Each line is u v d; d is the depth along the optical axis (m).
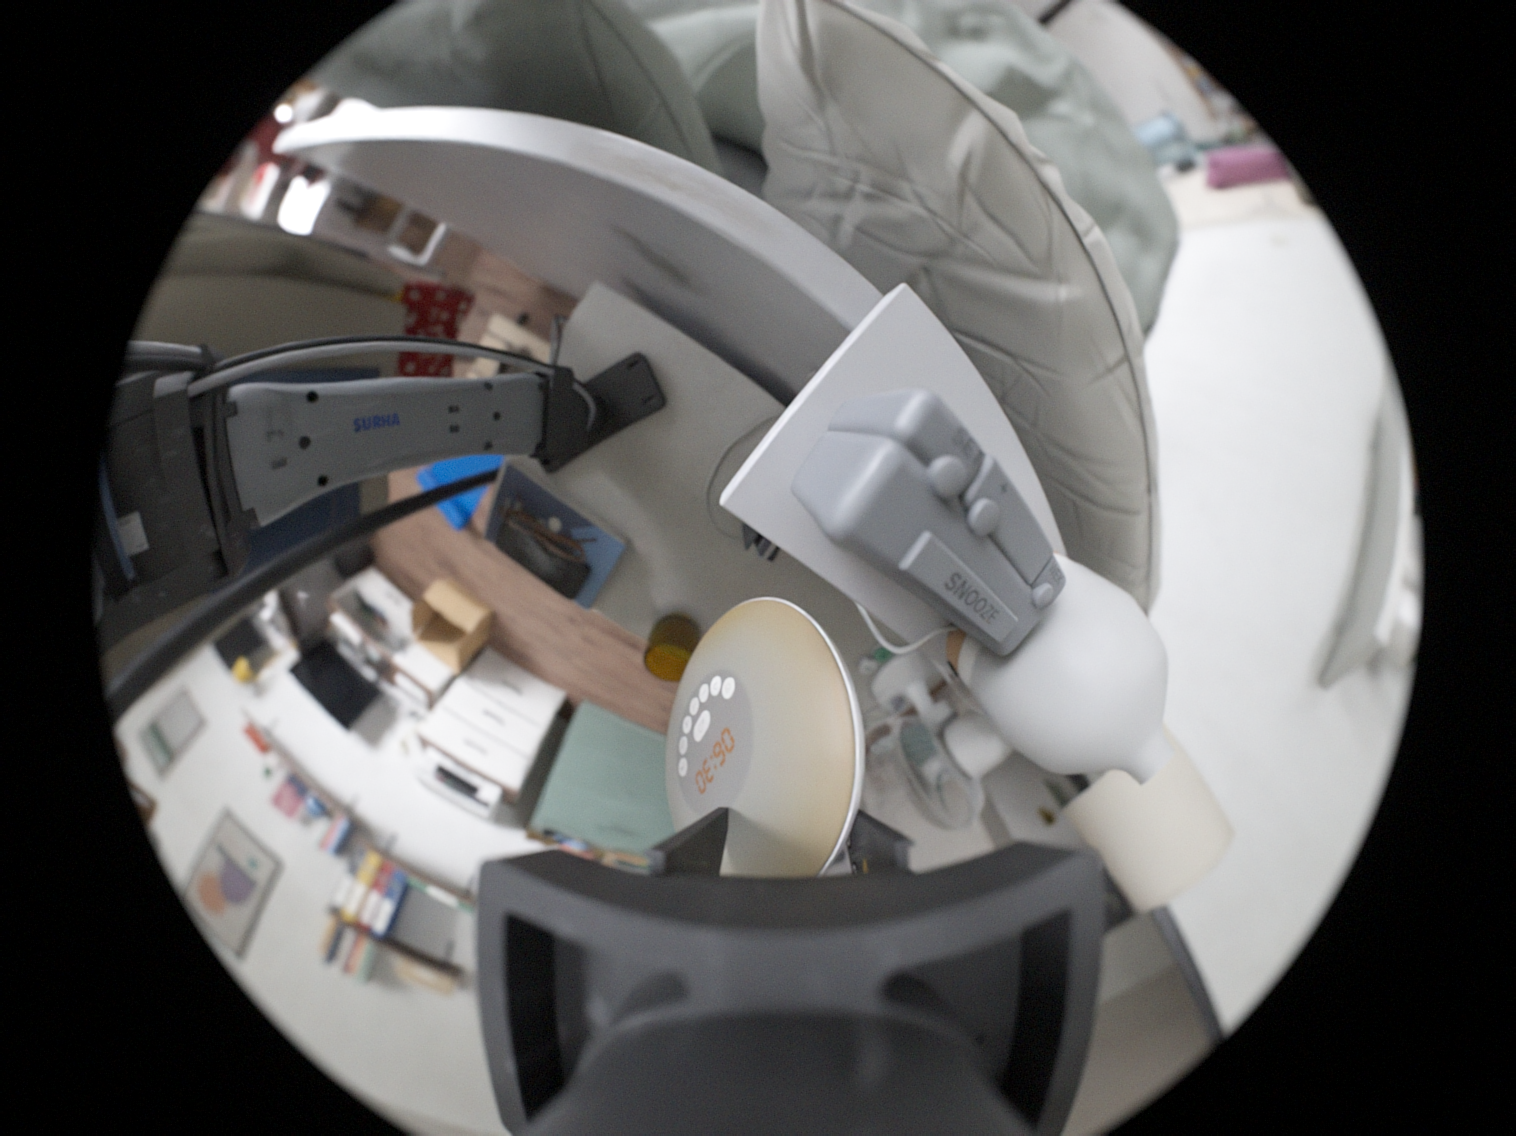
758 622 0.154
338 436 0.051
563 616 1.294
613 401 0.297
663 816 1.253
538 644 1.365
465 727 0.943
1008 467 0.132
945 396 0.116
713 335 0.295
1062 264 0.055
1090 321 0.066
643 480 0.353
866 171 0.071
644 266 0.178
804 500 0.099
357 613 0.870
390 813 0.508
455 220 0.181
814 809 0.083
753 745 0.113
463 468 0.922
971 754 0.321
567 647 1.381
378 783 0.549
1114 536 0.148
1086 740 0.074
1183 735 0.136
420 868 0.442
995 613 0.088
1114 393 0.082
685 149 0.135
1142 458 0.095
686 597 0.432
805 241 0.095
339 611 0.659
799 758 0.096
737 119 0.163
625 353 0.281
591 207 0.100
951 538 0.076
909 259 0.118
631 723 1.658
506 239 0.240
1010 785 1.404
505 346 0.637
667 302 0.258
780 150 0.086
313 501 0.130
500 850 0.798
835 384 0.113
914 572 0.077
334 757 0.419
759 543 0.305
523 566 0.356
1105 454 0.111
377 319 0.144
